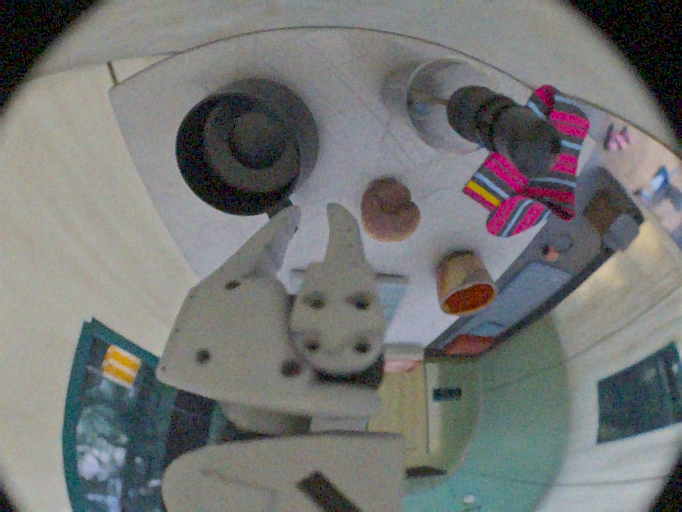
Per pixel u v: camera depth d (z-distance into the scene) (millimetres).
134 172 248
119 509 96
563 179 115
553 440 998
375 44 75
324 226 224
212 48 70
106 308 206
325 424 178
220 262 286
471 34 117
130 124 105
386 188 162
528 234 186
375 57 83
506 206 162
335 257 72
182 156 110
